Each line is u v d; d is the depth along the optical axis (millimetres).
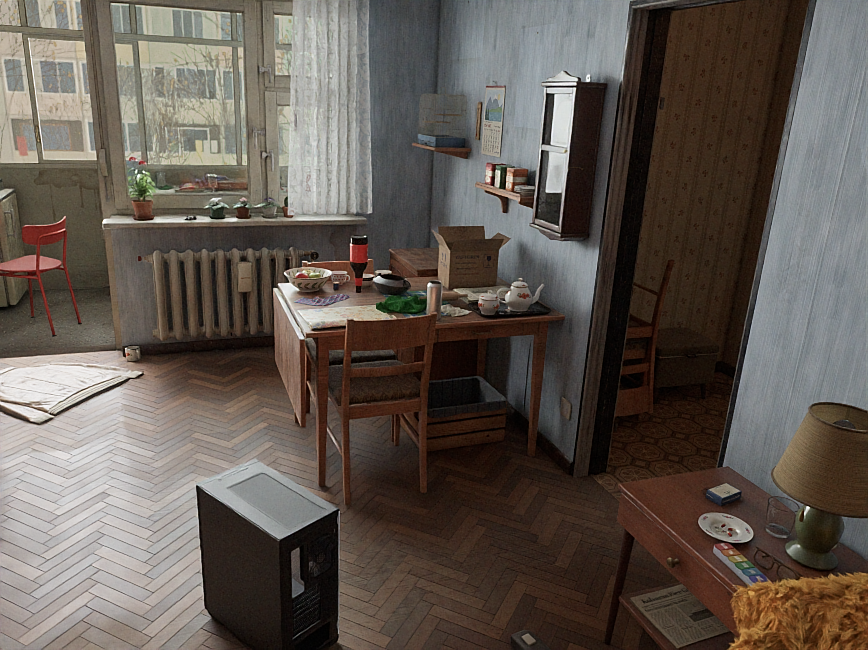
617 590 2198
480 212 4095
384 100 4548
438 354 4021
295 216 4591
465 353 4079
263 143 4509
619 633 2325
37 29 5298
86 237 5856
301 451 3410
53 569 2507
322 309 3115
